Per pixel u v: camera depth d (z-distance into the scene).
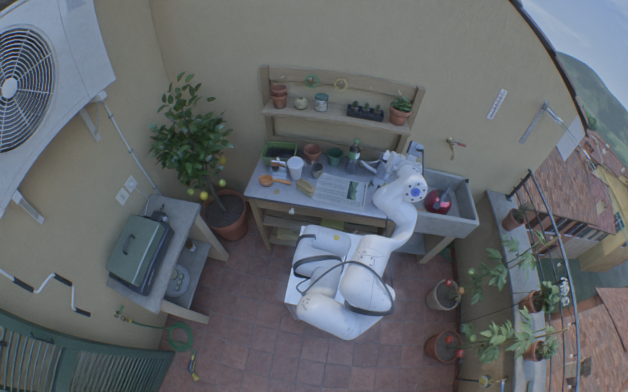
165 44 0.911
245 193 1.228
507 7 0.499
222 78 1.134
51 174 0.465
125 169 0.972
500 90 0.876
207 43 0.937
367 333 1.551
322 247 0.737
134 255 0.832
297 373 1.341
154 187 1.258
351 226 1.549
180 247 1.064
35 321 0.289
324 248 0.736
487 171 1.373
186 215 1.170
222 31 0.881
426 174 1.483
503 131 1.076
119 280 0.762
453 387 1.219
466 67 0.850
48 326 0.362
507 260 1.145
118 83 0.740
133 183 1.033
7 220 0.223
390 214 0.593
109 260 0.789
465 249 1.756
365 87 1.069
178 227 1.120
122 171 0.950
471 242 1.682
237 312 1.581
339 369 1.374
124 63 0.722
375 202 0.593
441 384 1.257
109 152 0.822
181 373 1.198
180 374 1.191
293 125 1.386
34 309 0.305
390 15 0.745
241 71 1.092
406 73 0.978
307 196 1.241
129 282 0.753
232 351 1.388
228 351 1.384
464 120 1.110
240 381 1.252
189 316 1.221
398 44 0.859
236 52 0.991
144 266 0.840
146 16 0.696
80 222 0.672
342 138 1.416
